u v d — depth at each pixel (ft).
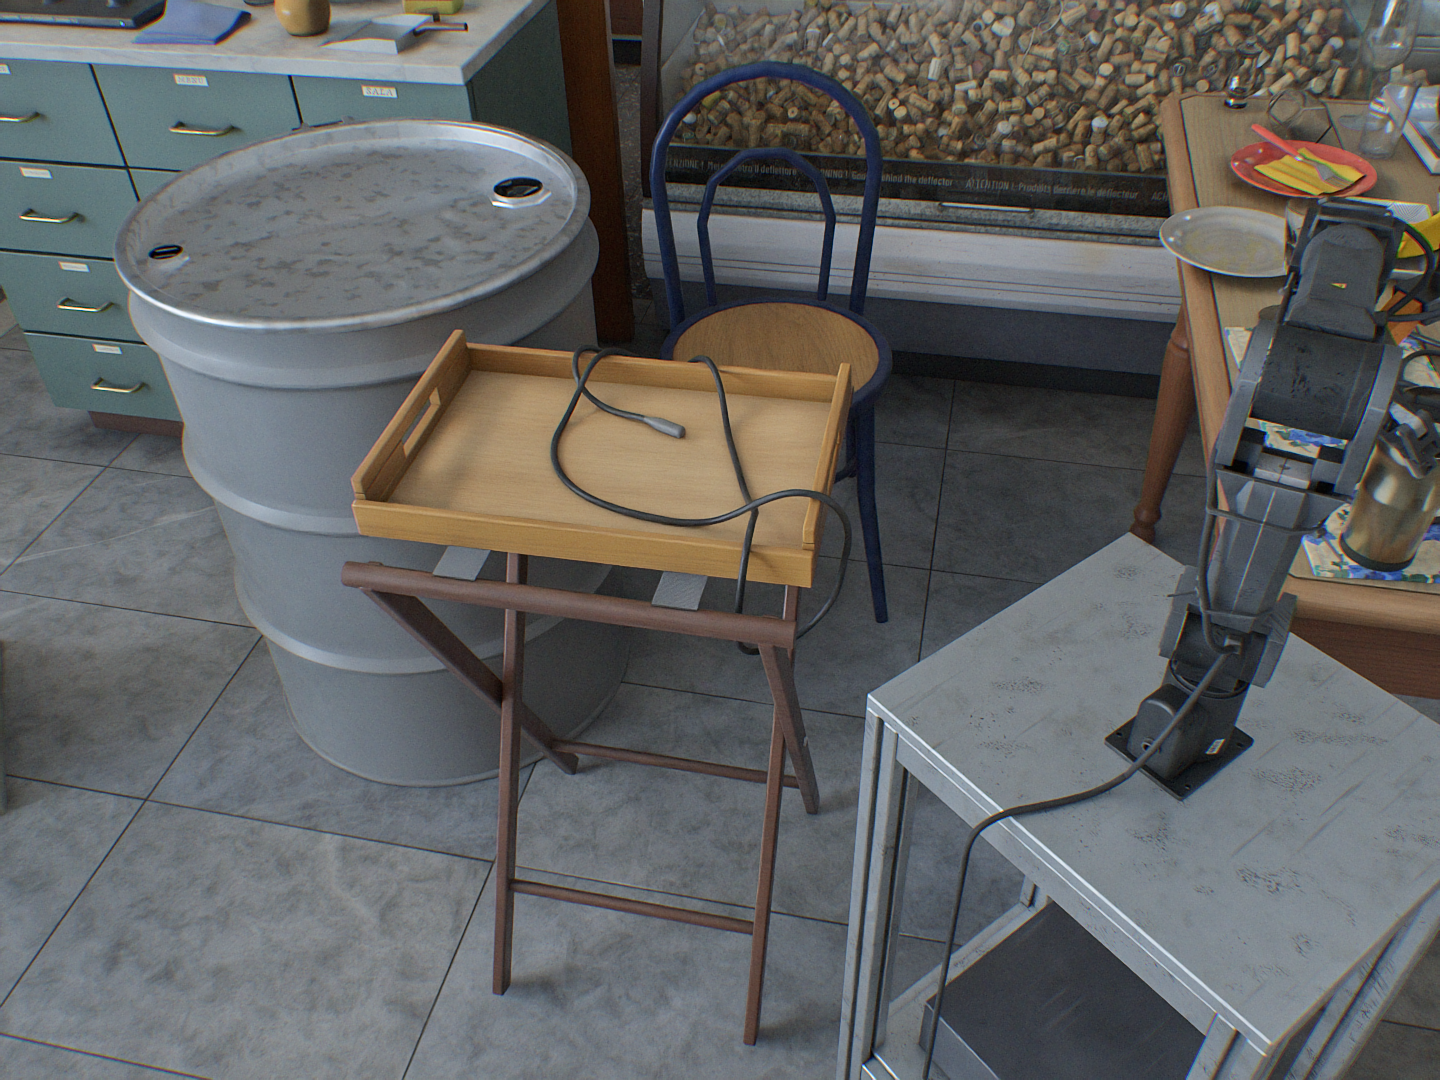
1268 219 5.748
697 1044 5.396
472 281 5.059
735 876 6.049
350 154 6.089
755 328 7.108
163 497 8.496
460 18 7.051
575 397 4.463
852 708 6.869
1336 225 2.999
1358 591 3.903
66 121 7.232
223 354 4.862
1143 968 3.036
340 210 5.603
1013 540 7.934
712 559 3.783
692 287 8.938
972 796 3.340
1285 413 2.398
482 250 5.268
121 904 6.009
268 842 6.269
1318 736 3.418
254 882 6.088
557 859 6.148
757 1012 5.288
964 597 7.538
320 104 6.801
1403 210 5.819
